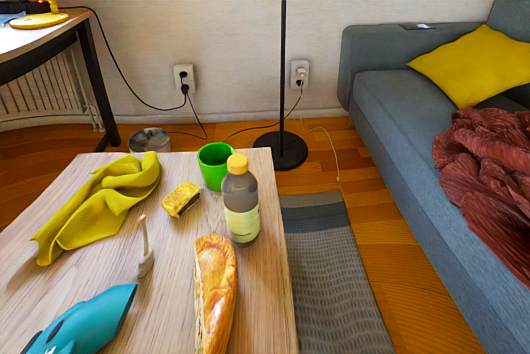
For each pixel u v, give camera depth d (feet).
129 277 1.607
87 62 3.707
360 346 2.431
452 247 2.070
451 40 4.103
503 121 2.406
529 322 1.782
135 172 2.102
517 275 1.714
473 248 1.902
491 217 1.837
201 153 2.131
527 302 1.749
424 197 2.258
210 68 4.615
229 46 4.507
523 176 1.899
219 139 4.536
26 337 1.586
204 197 2.019
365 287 2.610
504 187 1.869
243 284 1.530
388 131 2.967
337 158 4.137
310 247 2.823
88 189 1.959
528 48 3.023
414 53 4.094
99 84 3.838
